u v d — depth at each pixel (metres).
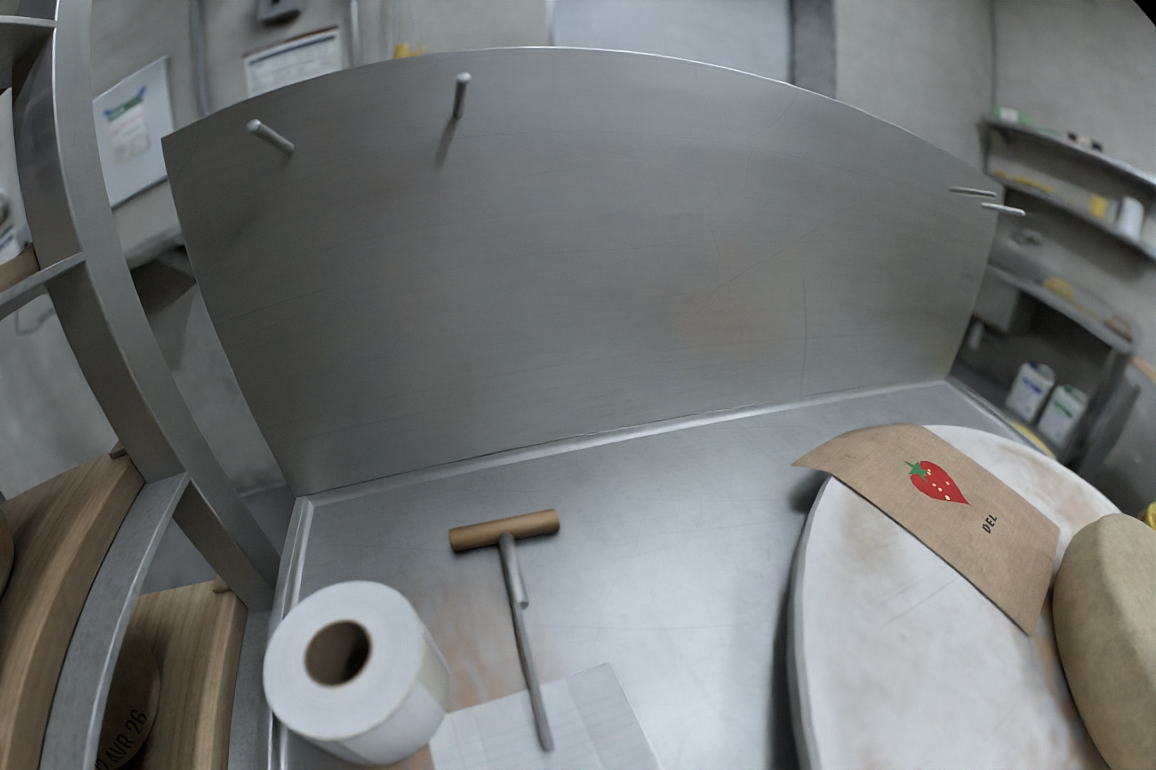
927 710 0.175
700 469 0.413
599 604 0.305
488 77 0.207
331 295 0.280
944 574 0.243
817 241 0.353
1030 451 0.348
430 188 0.252
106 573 0.192
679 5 0.939
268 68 0.655
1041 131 0.750
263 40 0.583
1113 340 0.753
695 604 0.300
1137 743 0.069
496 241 0.293
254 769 0.272
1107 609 0.128
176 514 0.293
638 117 0.249
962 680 0.182
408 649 0.216
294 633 0.221
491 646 0.282
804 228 0.341
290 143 0.193
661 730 0.233
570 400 0.409
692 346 0.404
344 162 0.220
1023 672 0.172
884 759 0.161
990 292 1.373
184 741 0.256
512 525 0.342
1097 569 0.149
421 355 0.337
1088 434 1.222
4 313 0.099
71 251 0.134
